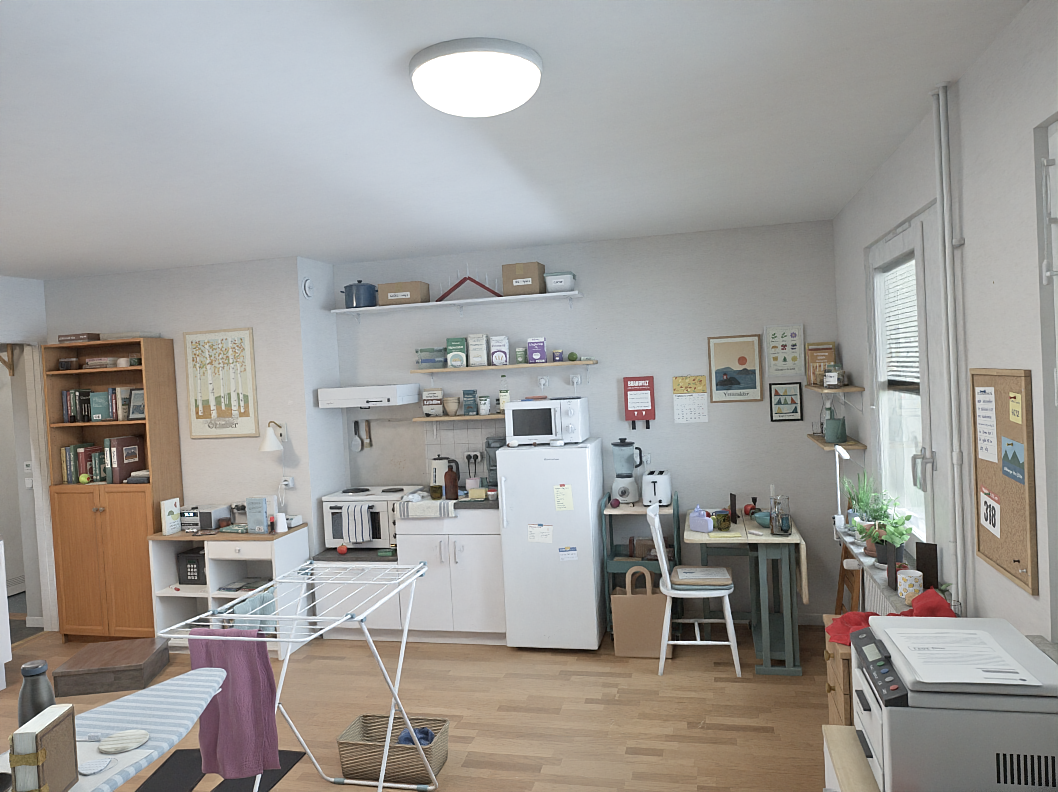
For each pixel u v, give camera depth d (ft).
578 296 15.953
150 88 6.633
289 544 15.357
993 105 6.630
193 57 6.055
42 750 4.590
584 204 12.377
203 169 9.209
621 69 6.778
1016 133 6.182
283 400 16.128
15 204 10.391
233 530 15.346
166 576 15.865
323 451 16.661
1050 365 5.903
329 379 17.076
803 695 12.154
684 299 15.661
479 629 14.956
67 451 16.625
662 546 14.311
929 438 9.315
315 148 8.616
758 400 15.338
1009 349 6.538
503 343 16.032
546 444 15.045
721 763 10.241
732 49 6.464
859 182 11.813
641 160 9.867
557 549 14.325
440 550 14.980
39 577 17.801
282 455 16.135
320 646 15.567
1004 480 6.683
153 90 6.681
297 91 6.888
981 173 6.990
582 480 14.163
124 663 13.825
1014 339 6.422
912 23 6.127
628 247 15.888
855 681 5.979
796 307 15.157
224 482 16.538
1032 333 6.062
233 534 15.211
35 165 8.674
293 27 5.635
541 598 14.434
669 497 14.817
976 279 7.249
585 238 15.688
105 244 13.577
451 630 15.095
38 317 17.284
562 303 16.259
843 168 10.859
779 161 10.283
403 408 17.181
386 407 17.277
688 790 9.639
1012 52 6.180
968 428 7.671
